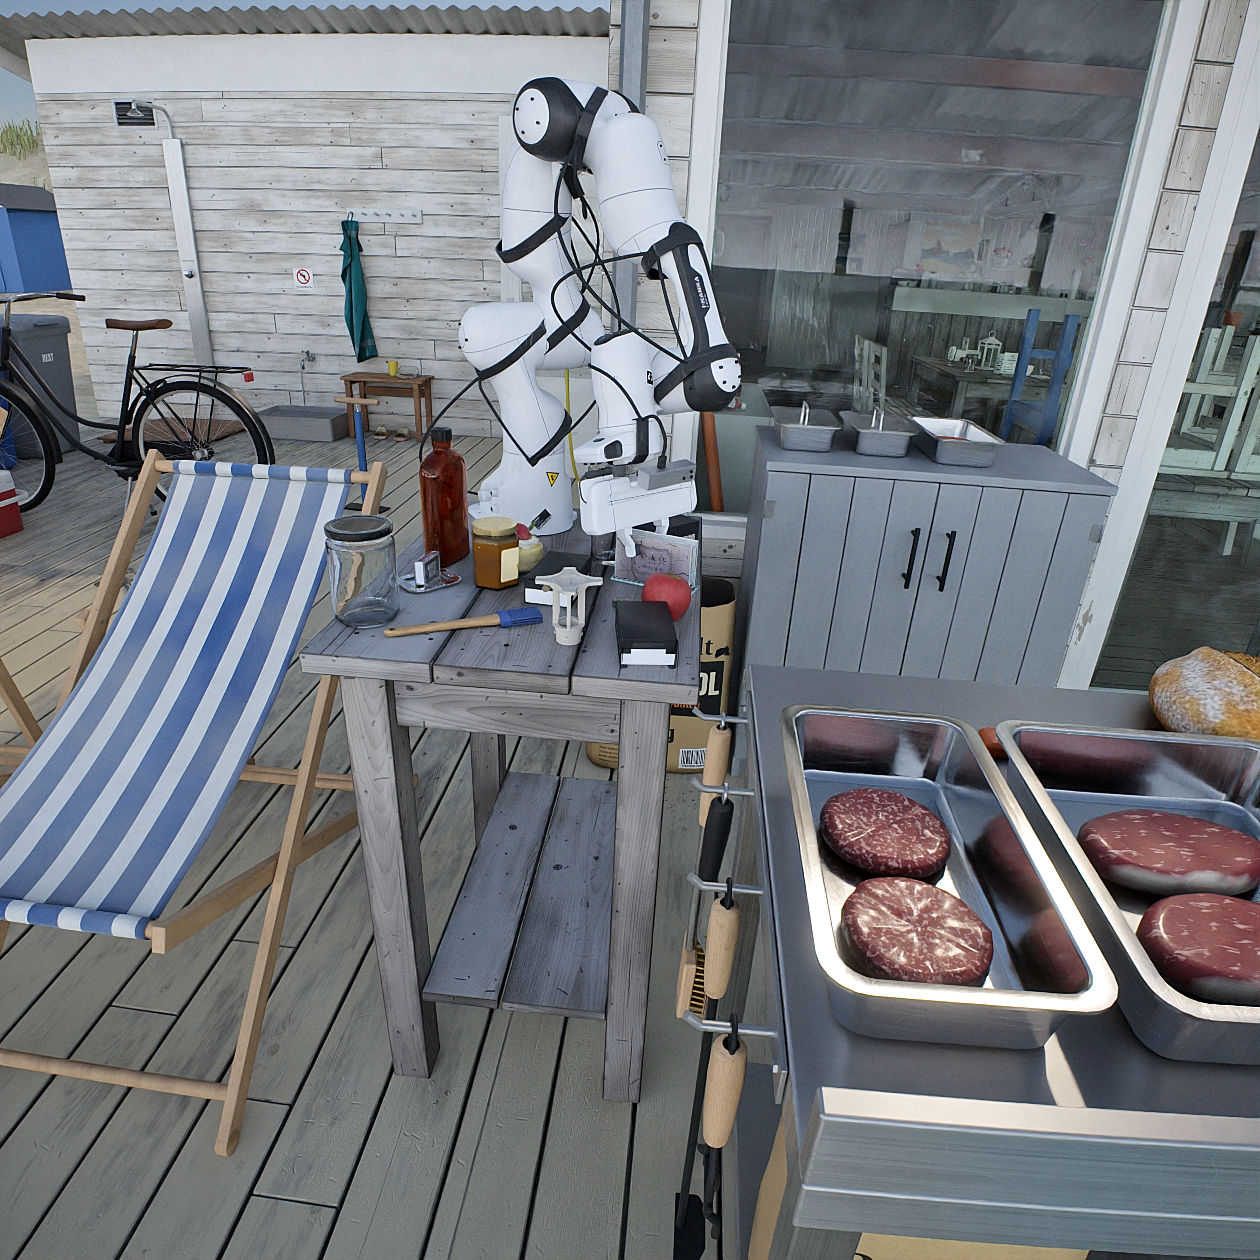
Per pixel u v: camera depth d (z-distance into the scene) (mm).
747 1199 1023
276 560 1584
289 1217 1149
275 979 1541
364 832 1136
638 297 2147
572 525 1483
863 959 526
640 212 1083
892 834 637
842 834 633
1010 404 3430
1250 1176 373
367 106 5266
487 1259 1114
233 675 1444
